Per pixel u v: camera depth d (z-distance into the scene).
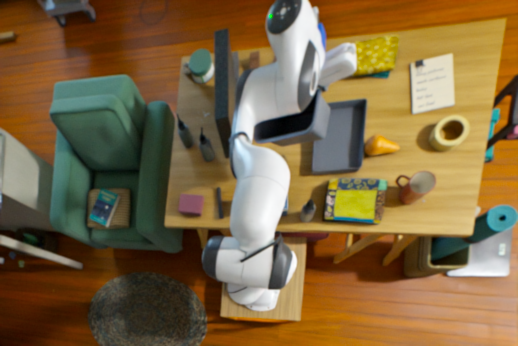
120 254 2.128
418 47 1.014
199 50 1.144
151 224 1.433
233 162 0.605
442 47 0.997
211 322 1.974
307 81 0.567
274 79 0.581
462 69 0.984
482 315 1.602
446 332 1.645
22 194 1.633
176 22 1.983
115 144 1.412
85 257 2.201
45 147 2.265
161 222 1.486
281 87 0.580
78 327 2.231
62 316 2.264
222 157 1.189
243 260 0.603
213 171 1.199
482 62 0.971
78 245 2.213
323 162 1.093
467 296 1.617
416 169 1.024
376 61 1.019
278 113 0.628
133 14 2.059
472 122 0.981
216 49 0.956
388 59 1.010
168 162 1.479
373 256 1.725
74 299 2.234
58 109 1.296
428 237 1.402
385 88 1.041
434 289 1.654
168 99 2.010
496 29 0.959
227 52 0.948
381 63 1.017
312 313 1.816
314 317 1.813
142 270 2.089
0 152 1.481
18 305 2.364
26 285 2.340
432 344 1.663
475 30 0.973
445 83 0.992
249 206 0.538
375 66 1.021
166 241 1.628
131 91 1.291
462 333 1.627
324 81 0.711
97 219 1.601
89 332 2.208
